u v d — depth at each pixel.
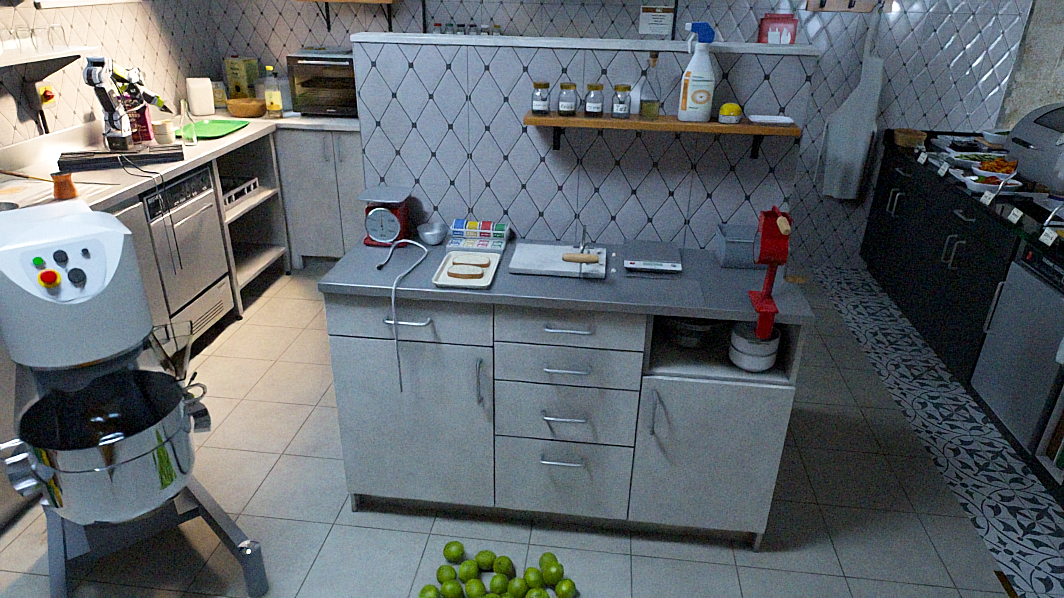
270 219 4.160
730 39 3.956
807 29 3.887
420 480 2.266
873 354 3.439
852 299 4.016
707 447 2.076
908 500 2.489
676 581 2.142
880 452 2.736
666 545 2.275
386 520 2.357
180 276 3.094
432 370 2.077
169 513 2.165
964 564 2.222
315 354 3.350
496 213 2.292
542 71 2.081
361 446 2.234
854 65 3.936
